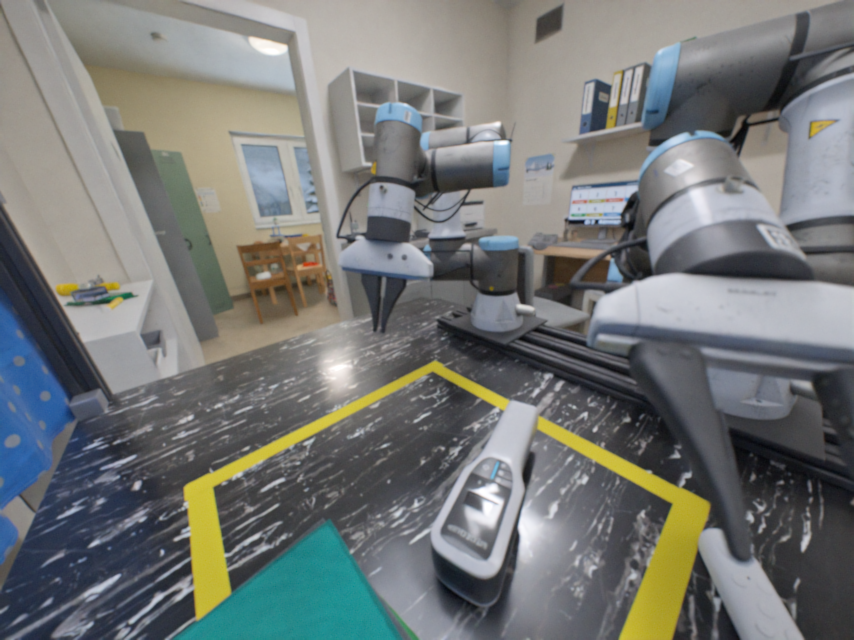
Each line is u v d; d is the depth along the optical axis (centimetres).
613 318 15.6
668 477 35.0
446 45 222.5
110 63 288.8
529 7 238.6
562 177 257.2
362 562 28.8
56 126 119.7
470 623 24.1
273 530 32.3
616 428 42.7
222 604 26.2
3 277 46.1
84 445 47.0
